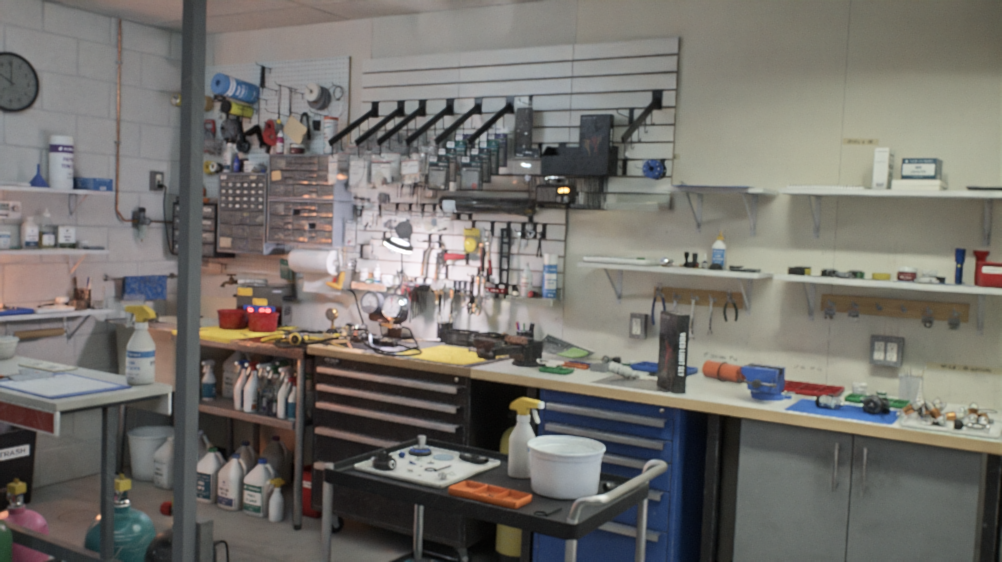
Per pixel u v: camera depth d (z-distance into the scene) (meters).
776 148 3.853
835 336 3.755
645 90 4.137
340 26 5.046
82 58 5.070
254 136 5.383
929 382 3.579
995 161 3.438
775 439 3.292
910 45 3.575
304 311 5.252
